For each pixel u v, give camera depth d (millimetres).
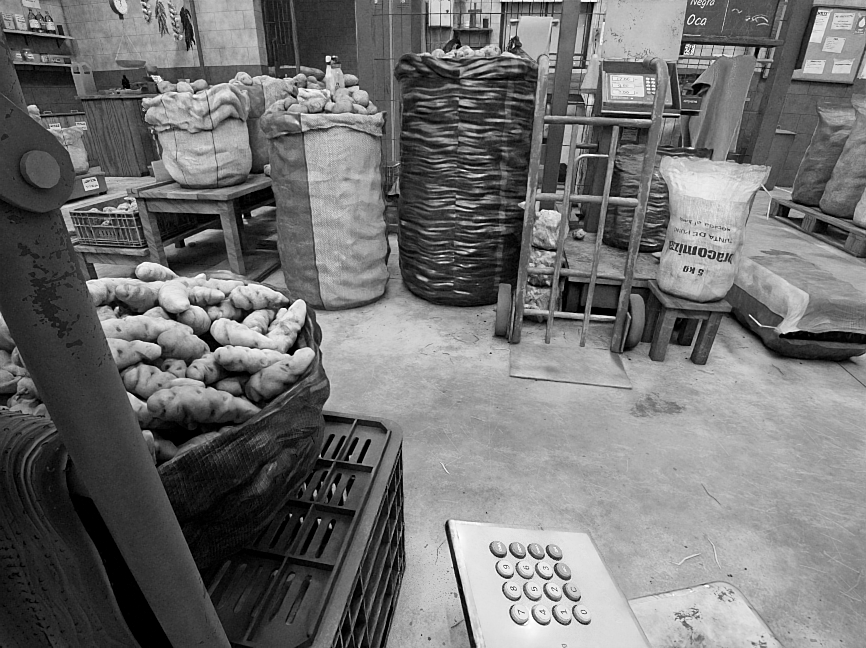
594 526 857
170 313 469
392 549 666
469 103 1397
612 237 1773
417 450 1044
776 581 747
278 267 2141
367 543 492
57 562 192
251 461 348
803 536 829
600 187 1944
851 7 4107
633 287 1532
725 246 1198
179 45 5433
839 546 806
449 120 1428
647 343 1530
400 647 656
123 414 170
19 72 5038
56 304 140
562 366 1374
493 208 1563
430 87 1407
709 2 1888
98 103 4492
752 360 1434
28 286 133
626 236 1731
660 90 1173
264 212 3244
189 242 2467
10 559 206
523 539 444
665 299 1327
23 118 119
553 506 901
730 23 1909
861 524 850
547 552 438
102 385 160
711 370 1376
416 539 828
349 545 475
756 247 2650
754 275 1581
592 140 2450
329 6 11057
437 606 714
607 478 970
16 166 118
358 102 1495
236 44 5322
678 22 1705
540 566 414
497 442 1072
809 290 1379
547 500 915
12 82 118
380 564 582
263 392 417
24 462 175
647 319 1494
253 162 1986
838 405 1213
